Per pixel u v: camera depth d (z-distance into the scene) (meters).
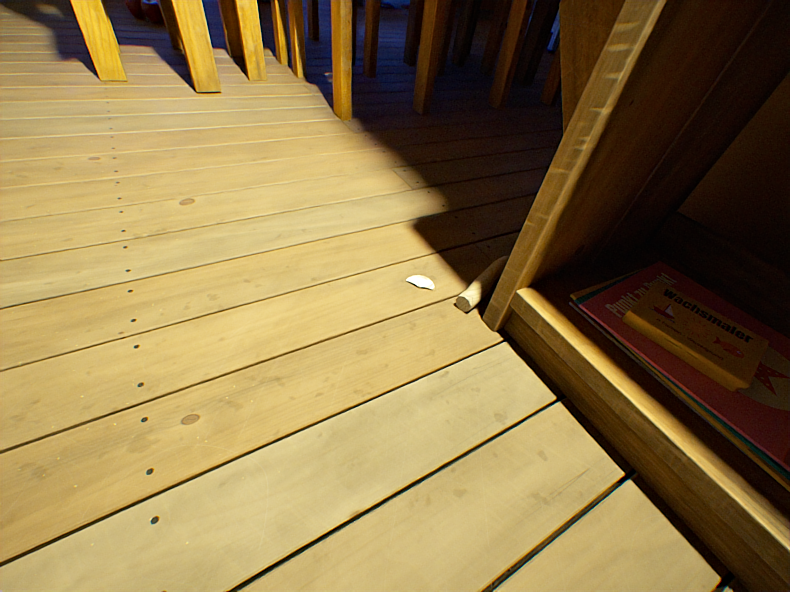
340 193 0.775
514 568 0.361
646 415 0.375
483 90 1.496
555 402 0.501
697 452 0.352
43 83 0.972
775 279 0.496
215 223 0.651
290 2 1.158
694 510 0.377
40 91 0.935
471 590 0.327
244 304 0.530
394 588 0.321
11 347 0.433
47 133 0.793
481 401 0.464
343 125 1.040
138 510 0.336
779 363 0.430
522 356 0.524
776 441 0.354
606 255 0.564
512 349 0.531
